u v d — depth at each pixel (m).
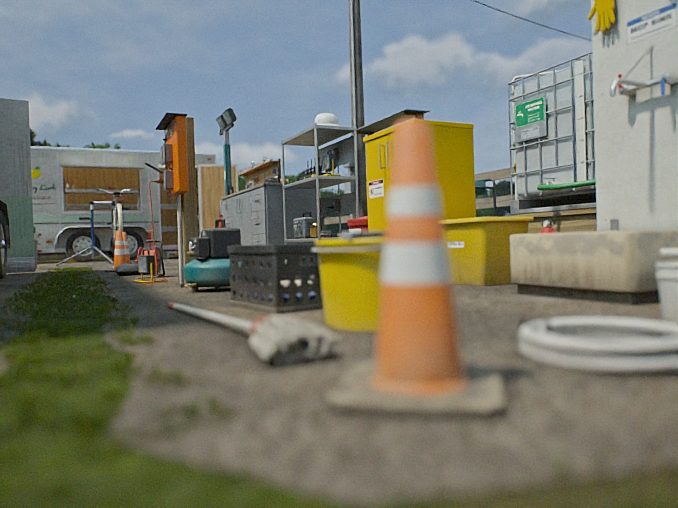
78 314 2.196
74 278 4.673
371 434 0.730
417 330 0.858
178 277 4.559
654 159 2.432
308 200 5.844
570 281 2.140
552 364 1.084
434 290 0.866
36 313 2.145
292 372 1.094
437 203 0.890
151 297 2.821
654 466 0.599
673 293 1.511
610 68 2.613
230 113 7.704
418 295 0.862
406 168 0.883
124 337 1.537
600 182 2.688
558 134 4.201
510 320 1.676
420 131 0.886
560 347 1.067
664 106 2.380
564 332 1.298
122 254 6.088
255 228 5.949
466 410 0.773
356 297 1.574
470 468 0.612
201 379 1.059
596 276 2.031
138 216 11.623
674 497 0.531
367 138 3.823
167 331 1.673
